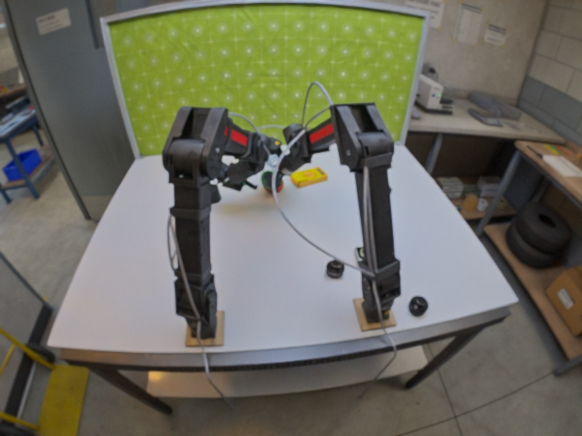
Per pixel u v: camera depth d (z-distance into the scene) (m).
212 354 0.547
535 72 1.617
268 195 0.953
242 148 0.576
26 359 1.104
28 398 0.996
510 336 1.367
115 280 0.670
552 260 1.454
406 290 0.672
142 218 0.857
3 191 2.173
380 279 0.513
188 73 0.957
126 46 0.838
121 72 0.900
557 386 1.081
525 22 1.425
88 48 1.195
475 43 1.558
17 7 0.929
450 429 1.028
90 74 1.298
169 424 1.054
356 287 0.682
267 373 1.077
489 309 0.617
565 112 1.434
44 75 1.236
